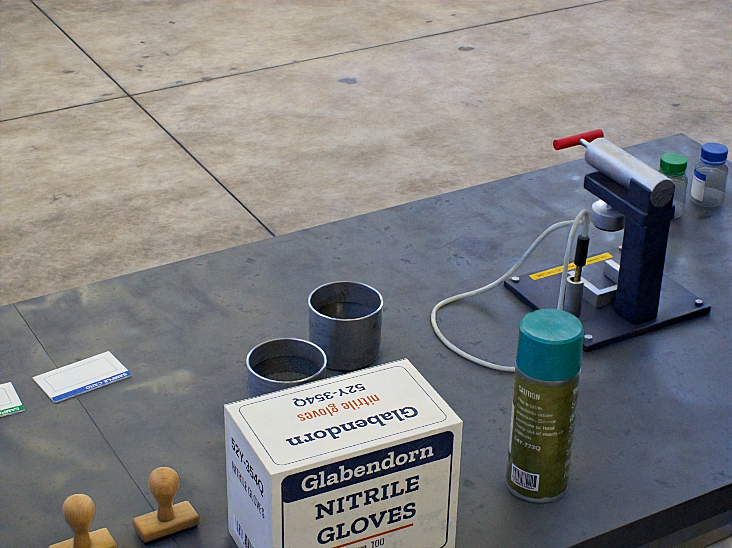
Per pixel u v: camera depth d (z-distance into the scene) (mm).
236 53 5027
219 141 4439
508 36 5200
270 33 5187
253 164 4312
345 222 2109
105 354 1808
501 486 1607
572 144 1899
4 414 1700
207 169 4282
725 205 2172
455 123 4576
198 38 5136
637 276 1836
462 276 1986
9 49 5024
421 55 5039
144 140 4437
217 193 4154
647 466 1641
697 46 5149
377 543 1466
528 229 2100
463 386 1767
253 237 3942
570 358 1496
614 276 1957
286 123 4556
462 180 4247
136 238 3927
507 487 1604
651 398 1752
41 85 4771
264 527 1415
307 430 1421
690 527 1707
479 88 4808
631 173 1805
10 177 4216
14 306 1903
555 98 4750
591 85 4844
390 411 1450
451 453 1452
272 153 4376
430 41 5148
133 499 1578
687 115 4655
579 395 1755
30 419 1696
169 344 1834
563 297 1925
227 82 4816
